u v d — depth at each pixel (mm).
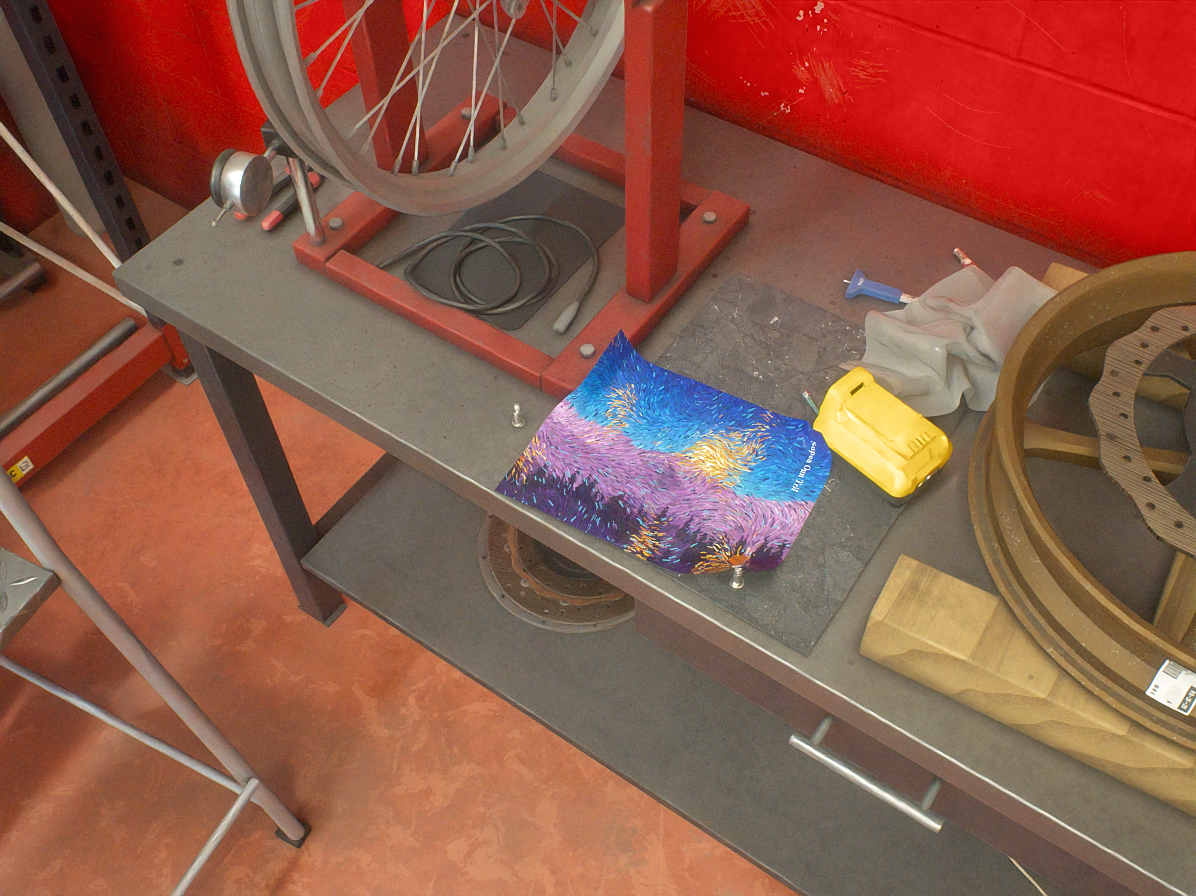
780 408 1193
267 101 953
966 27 1214
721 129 1470
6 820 1782
